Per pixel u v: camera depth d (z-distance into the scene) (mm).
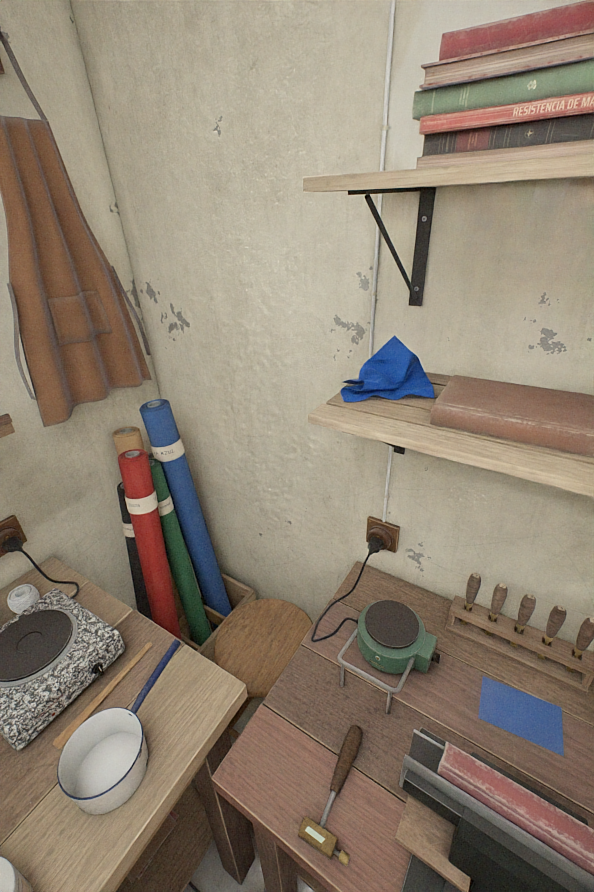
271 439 1188
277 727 843
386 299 831
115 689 858
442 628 1018
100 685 867
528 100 434
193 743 769
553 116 426
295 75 744
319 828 698
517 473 550
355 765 784
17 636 873
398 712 859
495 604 927
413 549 1085
